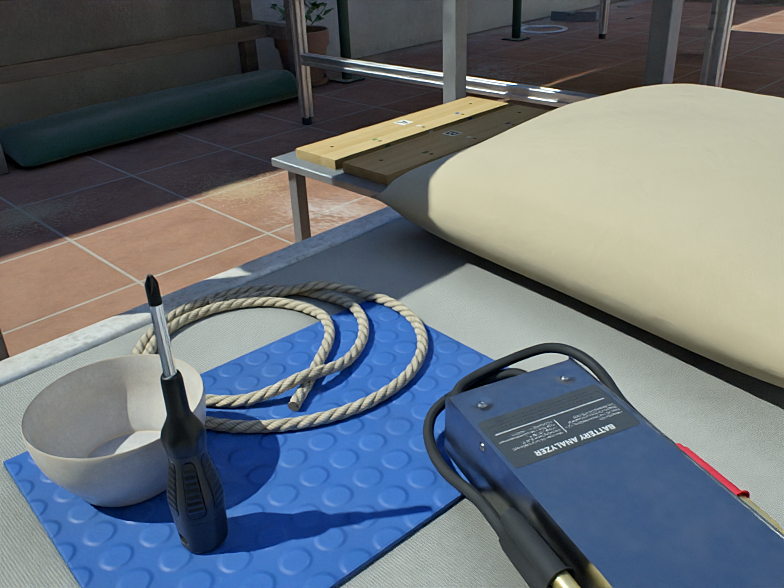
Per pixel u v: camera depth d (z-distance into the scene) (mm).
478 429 393
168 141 2239
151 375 468
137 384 470
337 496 417
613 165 569
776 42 3264
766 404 481
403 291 640
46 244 1573
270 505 413
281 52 2792
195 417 358
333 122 2360
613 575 310
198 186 1855
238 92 2448
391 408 487
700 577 308
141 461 388
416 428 468
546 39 3558
